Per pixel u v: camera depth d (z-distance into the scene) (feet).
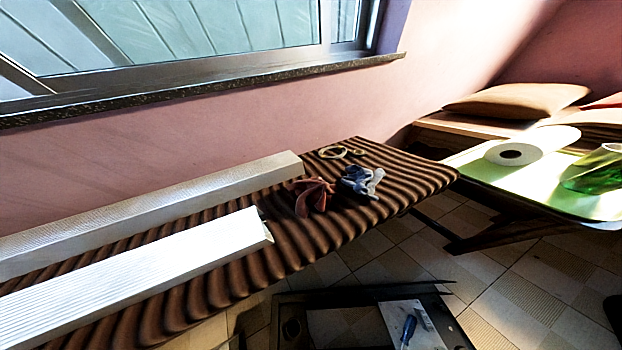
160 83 1.246
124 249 1.207
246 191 1.521
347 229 1.101
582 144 1.688
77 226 1.145
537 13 2.239
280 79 1.310
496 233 1.537
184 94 1.100
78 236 1.086
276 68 1.530
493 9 1.831
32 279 1.098
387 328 1.525
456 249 2.037
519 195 1.236
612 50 2.249
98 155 1.203
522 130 2.100
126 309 0.855
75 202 1.391
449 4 1.541
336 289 1.863
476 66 2.571
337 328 1.721
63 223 1.195
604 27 2.212
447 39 1.866
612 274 1.782
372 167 1.663
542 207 1.155
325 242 1.056
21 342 0.664
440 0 1.470
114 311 0.840
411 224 2.633
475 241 1.762
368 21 1.661
